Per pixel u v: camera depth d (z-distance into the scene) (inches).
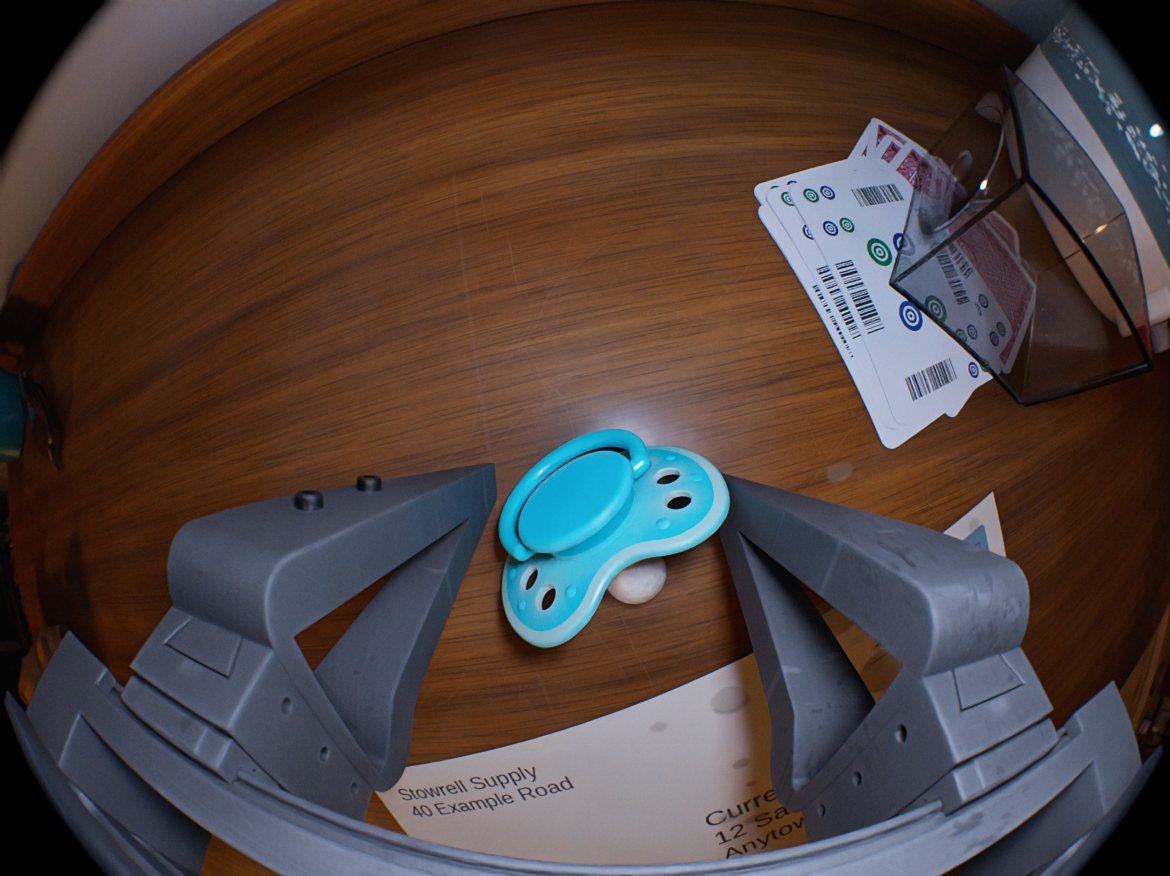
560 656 4.87
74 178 3.91
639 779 4.65
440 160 5.57
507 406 5.18
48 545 5.06
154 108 3.80
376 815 4.60
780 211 5.36
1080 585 4.67
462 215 5.46
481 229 5.43
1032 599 4.72
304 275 5.43
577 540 3.59
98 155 3.56
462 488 3.68
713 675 4.79
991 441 5.02
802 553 2.69
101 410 5.35
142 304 5.54
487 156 5.56
